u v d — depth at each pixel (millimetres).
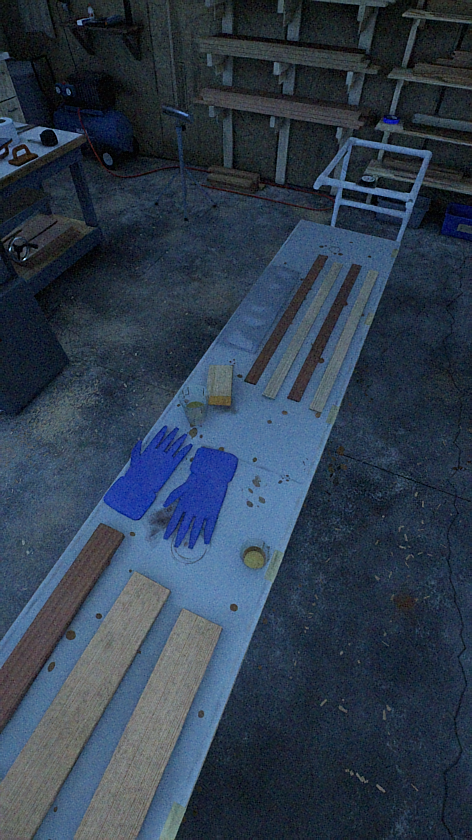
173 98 3621
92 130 3713
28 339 1996
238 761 1272
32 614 797
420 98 2913
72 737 666
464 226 3121
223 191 3661
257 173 3816
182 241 3135
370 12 2582
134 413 2111
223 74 3287
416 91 2893
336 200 2223
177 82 3508
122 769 642
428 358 2383
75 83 3501
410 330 2532
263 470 1000
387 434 2047
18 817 605
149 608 789
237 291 2754
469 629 1508
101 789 627
